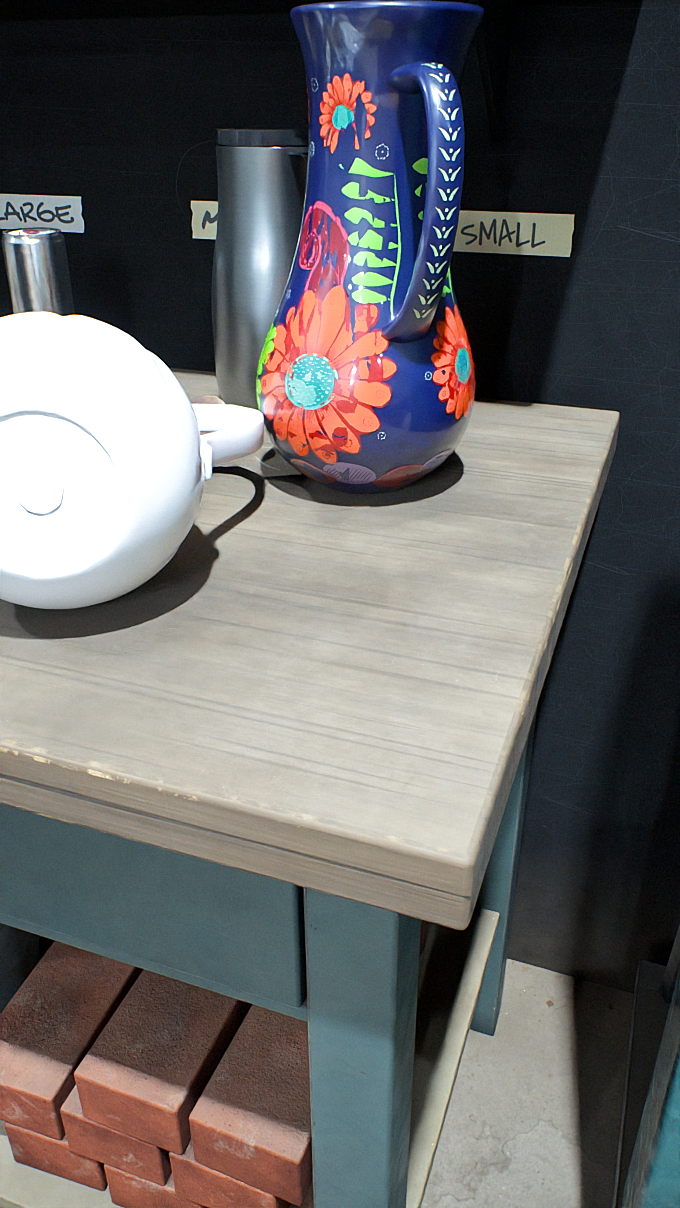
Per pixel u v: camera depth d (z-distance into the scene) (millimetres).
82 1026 820
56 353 447
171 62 891
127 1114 718
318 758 412
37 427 442
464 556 591
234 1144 680
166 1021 760
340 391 603
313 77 566
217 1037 749
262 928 481
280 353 625
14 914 555
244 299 767
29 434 443
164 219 966
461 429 653
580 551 643
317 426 617
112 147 950
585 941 1224
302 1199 684
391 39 529
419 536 617
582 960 1242
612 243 831
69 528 461
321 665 479
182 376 966
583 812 1129
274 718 439
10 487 450
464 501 670
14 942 916
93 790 414
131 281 1012
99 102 933
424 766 407
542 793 1138
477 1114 1093
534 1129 1077
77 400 441
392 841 368
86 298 1041
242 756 414
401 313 576
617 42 761
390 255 587
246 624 516
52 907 538
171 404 478
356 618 522
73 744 422
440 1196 1012
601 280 848
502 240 861
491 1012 1161
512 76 798
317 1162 566
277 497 677
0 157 998
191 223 958
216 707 447
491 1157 1049
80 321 483
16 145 985
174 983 792
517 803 996
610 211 820
